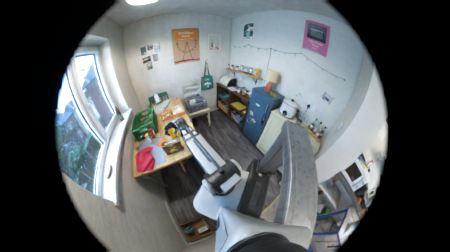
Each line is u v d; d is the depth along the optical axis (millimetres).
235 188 462
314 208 90
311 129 854
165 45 957
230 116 2162
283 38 673
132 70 884
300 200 118
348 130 263
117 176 329
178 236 516
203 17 841
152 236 254
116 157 404
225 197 425
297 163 185
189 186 1177
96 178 183
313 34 308
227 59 1743
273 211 881
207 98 2194
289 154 215
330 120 624
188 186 1175
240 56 1485
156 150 761
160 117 1128
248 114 1526
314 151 692
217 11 739
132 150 734
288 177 172
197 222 803
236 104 1891
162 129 968
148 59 951
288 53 763
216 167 380
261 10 529
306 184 141
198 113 1700
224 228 86
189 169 1374
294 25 413
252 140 1683
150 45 803
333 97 506
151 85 1283
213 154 423
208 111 1807
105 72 362
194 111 1682
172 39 940
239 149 1685
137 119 949
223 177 344
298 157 197
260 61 1205
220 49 1502
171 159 719
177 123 579
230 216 123
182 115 1158
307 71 681
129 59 724
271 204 964
